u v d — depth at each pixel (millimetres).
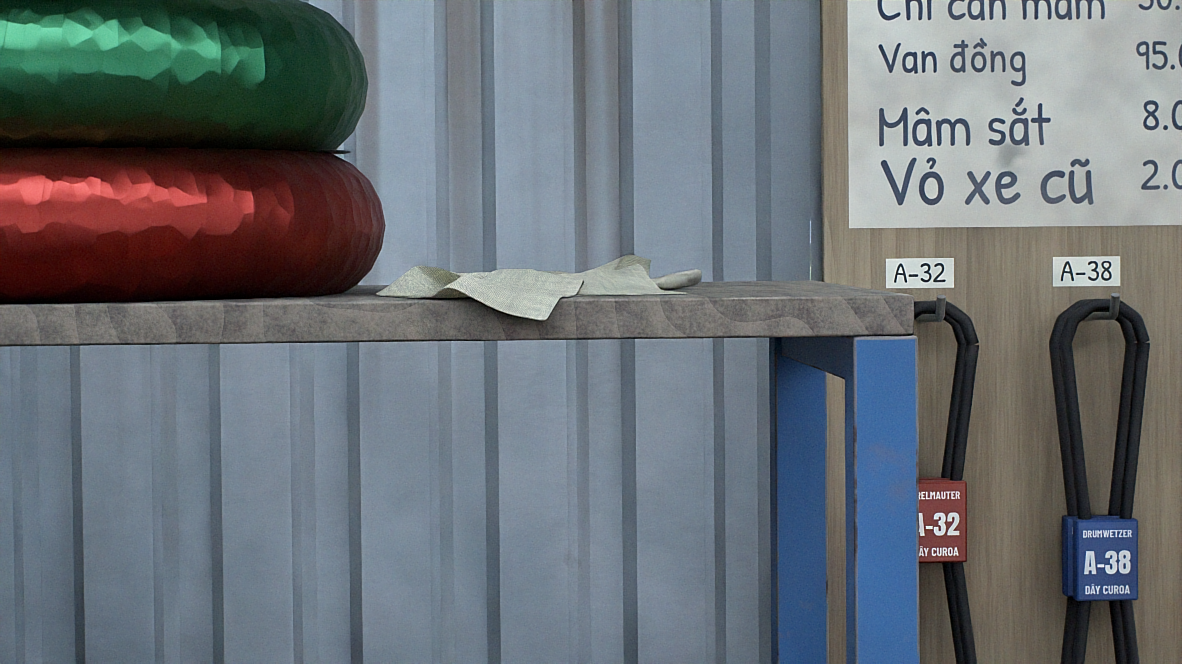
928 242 2414
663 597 2506
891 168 2409
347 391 2502
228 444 2478
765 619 2524
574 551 2500
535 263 2487
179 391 2495
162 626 2482
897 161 2409
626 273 1838
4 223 1633
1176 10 2417
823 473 2096
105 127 1679
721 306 1668
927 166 2411
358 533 2492
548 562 2498
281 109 1751
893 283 2413
